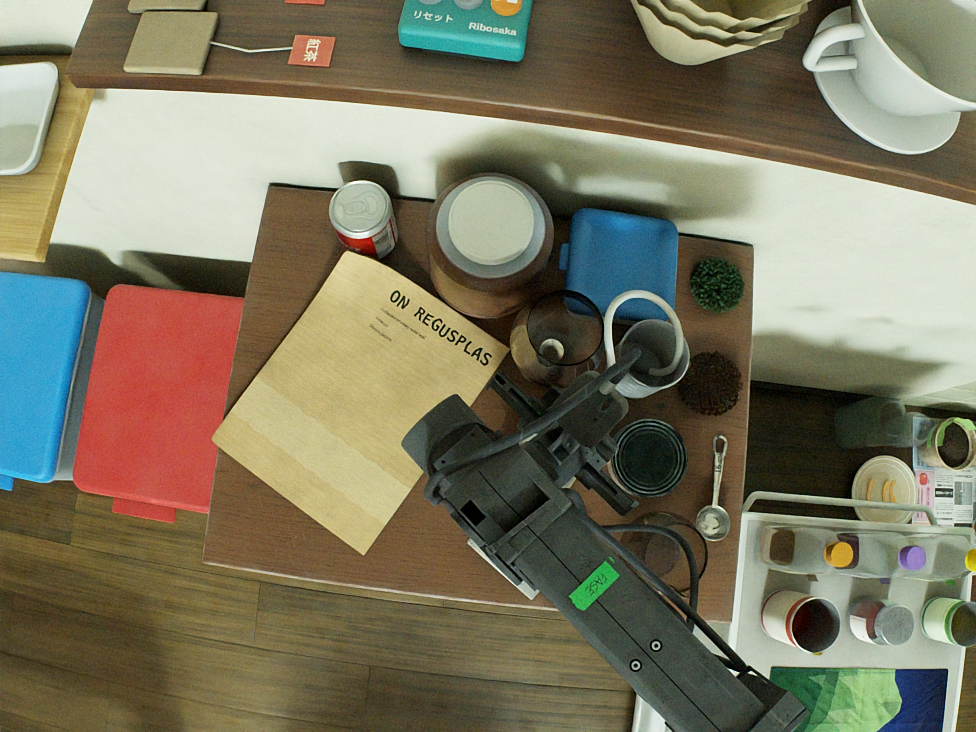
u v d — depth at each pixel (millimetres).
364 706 1513
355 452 778
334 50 381
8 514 1547
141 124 712
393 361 799
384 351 801
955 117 391
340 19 385
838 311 1064
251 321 804
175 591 1540
